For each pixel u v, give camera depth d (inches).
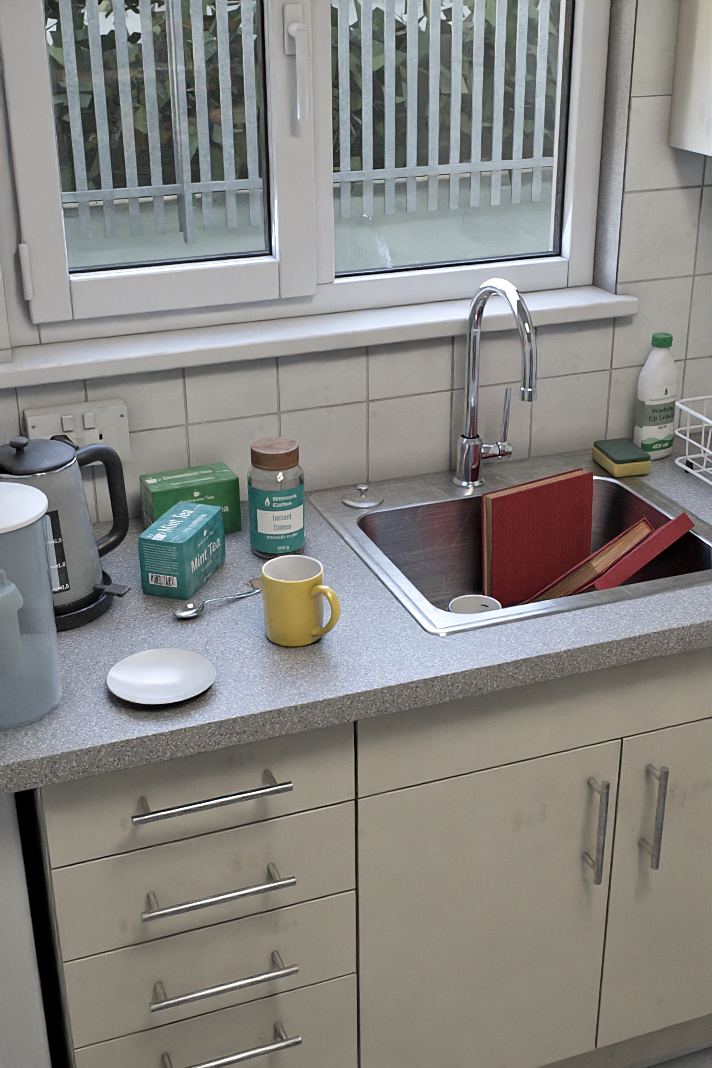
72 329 79.45
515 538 84.05
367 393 84.71
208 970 68.54
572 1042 80.74
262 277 81.43
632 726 72.36
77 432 77.40
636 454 87.30
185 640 67.90
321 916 69.81
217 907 67.16
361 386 84.31
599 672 70.03
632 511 85.22
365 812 68.14
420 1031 75.75
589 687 70.19
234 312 82.58
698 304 90.85
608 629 68.46
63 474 67.32
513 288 76.55
